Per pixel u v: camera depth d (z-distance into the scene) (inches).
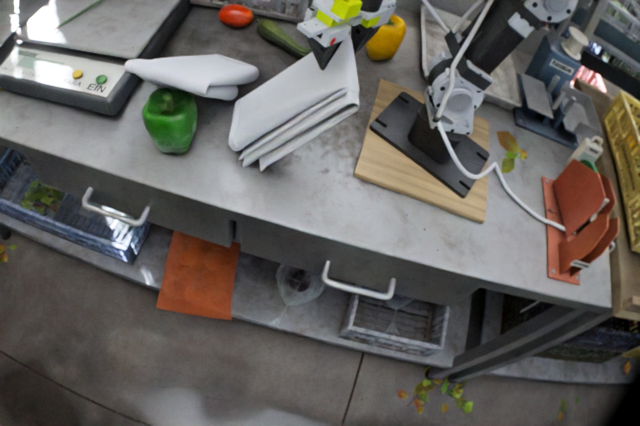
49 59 29.58
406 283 26.14
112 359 51.34
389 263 23.89
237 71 26.67
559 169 26.24
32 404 46.74
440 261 22.61
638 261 20.66
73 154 27.45
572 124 26.67
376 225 24.17
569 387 42.74
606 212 18.25
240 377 50.11
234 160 27.00
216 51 33.13
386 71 31.92
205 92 22.14
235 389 49.16
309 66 23.11
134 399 48.20
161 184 26.03
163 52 33.19
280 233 25.28
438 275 23.15
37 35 30.14
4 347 51.27
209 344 52.80
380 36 29.77
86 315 54.86
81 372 50.04
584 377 36.61
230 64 28.96
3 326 53.13
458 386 46.75
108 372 50.25
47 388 48.33
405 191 24.98
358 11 17.93
